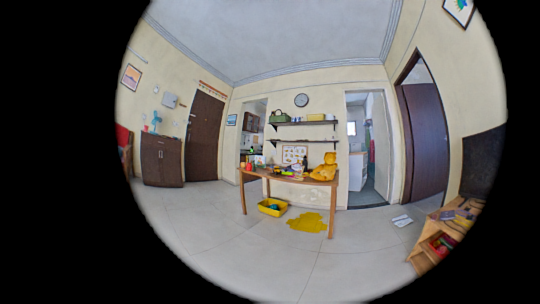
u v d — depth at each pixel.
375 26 1.218
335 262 0.340
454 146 0.385
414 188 1.014
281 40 1.623
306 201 1.539
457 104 0.372
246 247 0.404
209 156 1.869
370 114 3.390
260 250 0.425
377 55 1.817
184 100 1.342
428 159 1.053
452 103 0.435
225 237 0.414
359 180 2.151
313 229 0.898
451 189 0.263
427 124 1.212
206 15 0.748
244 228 0.693
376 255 0.300
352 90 1.926
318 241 0.669
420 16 0.484
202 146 1.731
